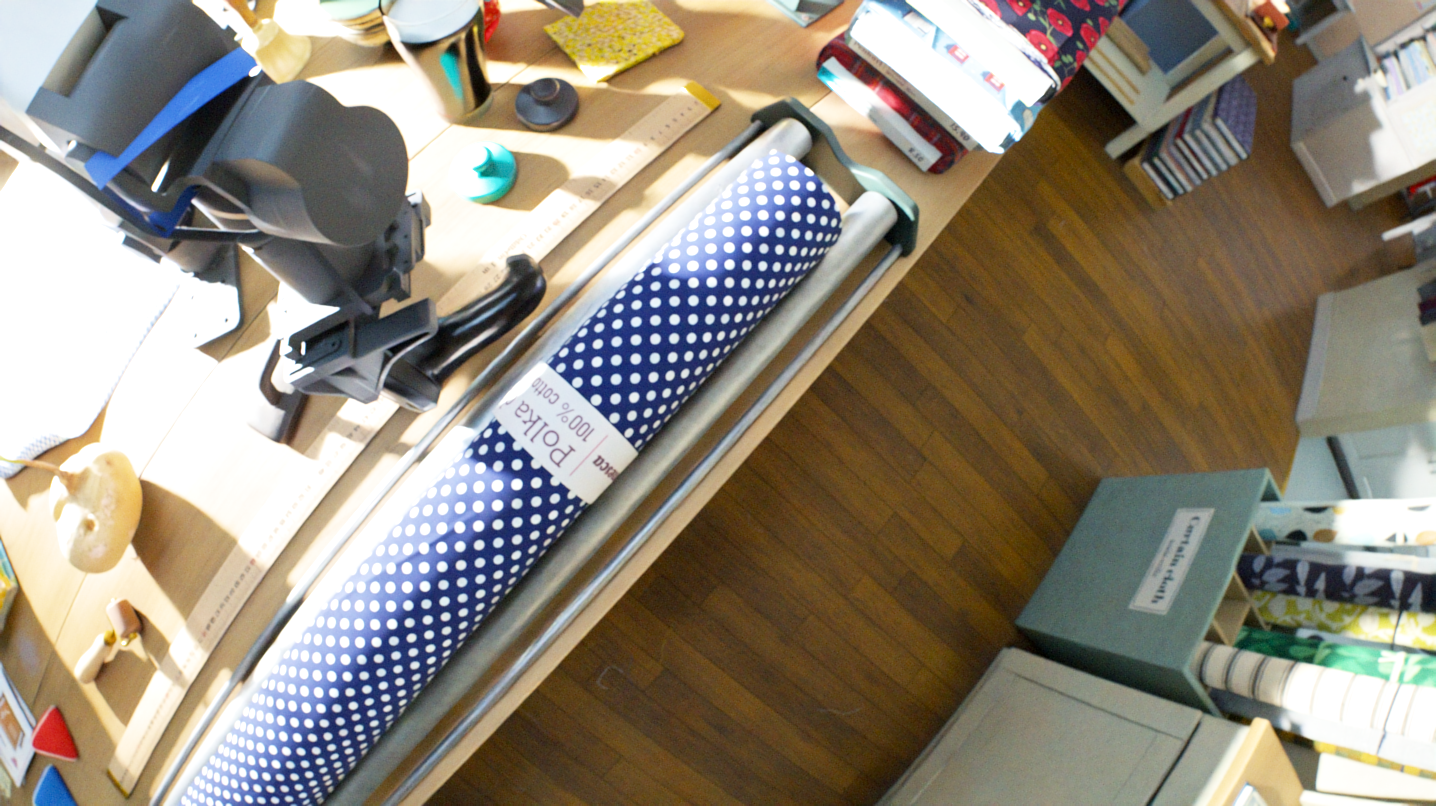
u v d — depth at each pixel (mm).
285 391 398
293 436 410
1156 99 1573
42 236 366
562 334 403
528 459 323
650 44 501
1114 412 1570
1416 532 530
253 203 176
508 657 417
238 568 379
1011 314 1546
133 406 380
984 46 317
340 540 395
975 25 313
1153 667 922
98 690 324
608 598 436
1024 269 1579
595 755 1207
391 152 199
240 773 258
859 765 1298
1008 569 1436
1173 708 774
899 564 1388
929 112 468
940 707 1353
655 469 403
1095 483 1522
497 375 447
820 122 459
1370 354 1482
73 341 369
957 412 1471
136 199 150
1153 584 1067
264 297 420
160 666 346
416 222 301
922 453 1439
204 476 389
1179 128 1467
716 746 1254
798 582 1342
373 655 292
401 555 306
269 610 385
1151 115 1485
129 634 332
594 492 353
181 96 140
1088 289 1617
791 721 1290
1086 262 1633
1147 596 1060
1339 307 1794
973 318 1521
